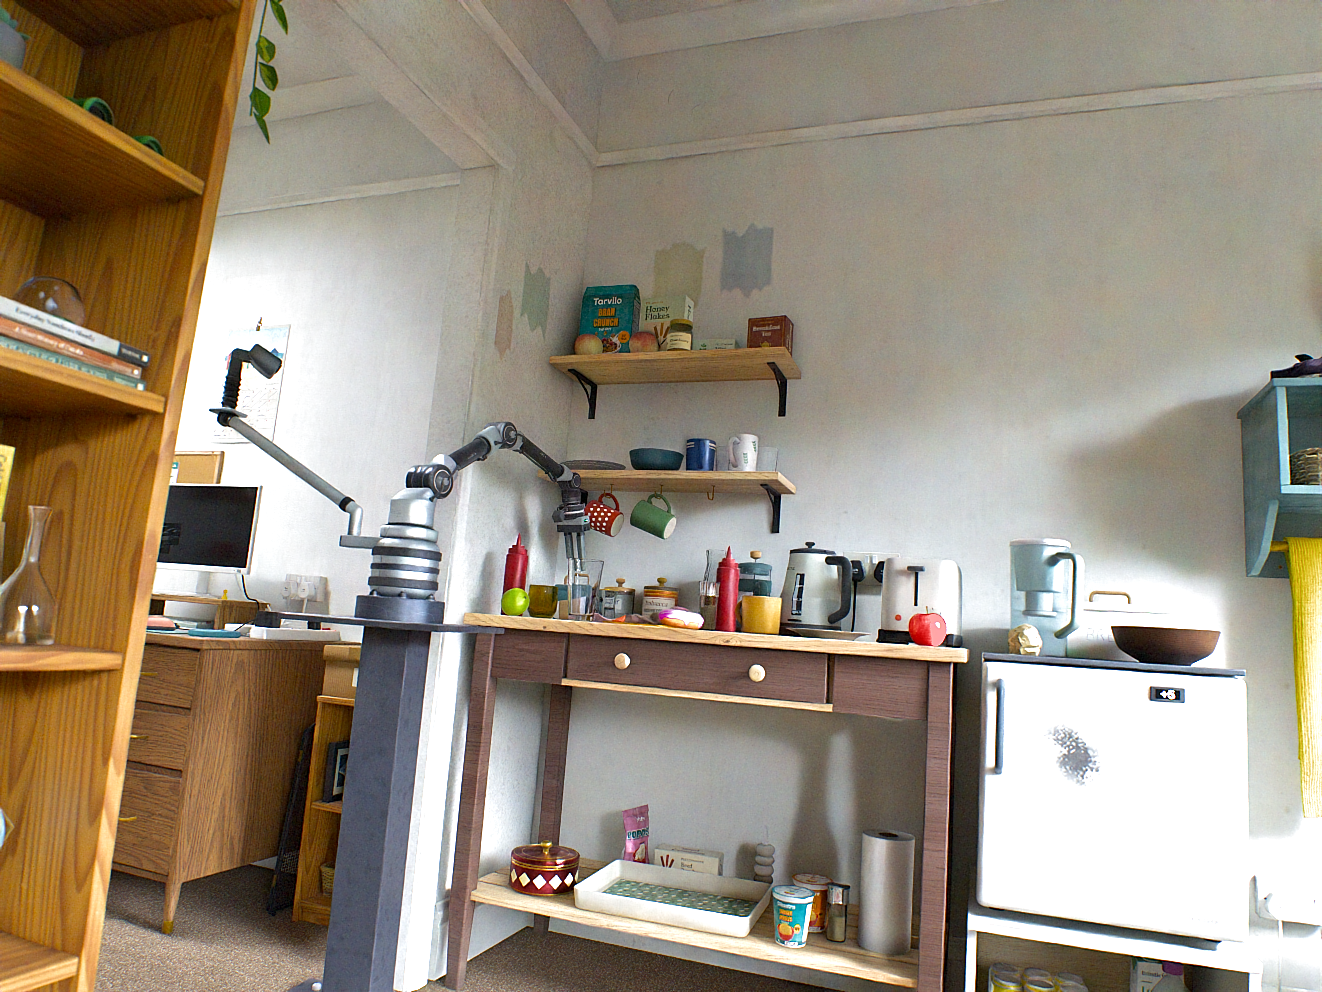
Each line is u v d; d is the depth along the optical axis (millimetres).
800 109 2608
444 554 2091
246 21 1077
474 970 2080
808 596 2052
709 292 2600
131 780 2213
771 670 1846
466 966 2100
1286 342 2062
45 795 945
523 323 2402
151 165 962
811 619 2041
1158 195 2221
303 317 3125
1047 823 1642
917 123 2463
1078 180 2296
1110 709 1641
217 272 3317
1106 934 1599
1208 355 2116
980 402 2281
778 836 2256
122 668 938
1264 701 1949
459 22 2081
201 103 1061
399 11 1865
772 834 2262
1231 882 1525
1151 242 2207
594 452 2633
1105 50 2332
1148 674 1633
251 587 2985
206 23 1087
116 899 2329
